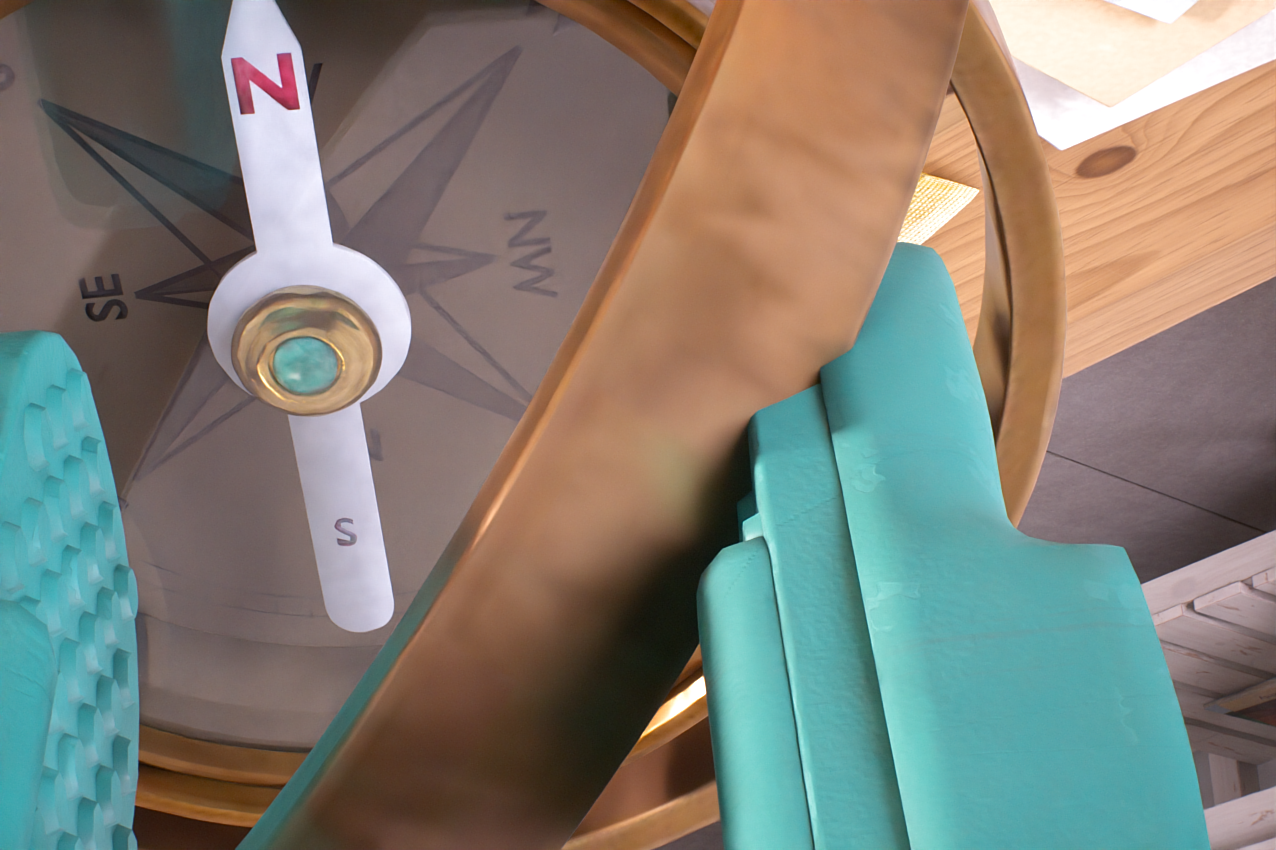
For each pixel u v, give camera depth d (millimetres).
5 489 104
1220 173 540
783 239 104
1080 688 88
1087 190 545
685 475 102
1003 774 85
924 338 106
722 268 102
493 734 102
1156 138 526
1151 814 83
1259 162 536
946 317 108
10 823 89
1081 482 2590
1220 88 508
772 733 89
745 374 103
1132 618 91
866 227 106
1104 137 525
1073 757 85
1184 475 2585
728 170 103
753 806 86
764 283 103
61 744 109
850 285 105
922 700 88
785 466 100
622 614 102
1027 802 84
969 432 102
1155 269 580
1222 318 2257
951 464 100
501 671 101
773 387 104
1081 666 89
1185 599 2536
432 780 102
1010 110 137
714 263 102
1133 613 91
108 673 122
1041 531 2708
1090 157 532
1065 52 477
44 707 95
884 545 95
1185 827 83
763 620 93
